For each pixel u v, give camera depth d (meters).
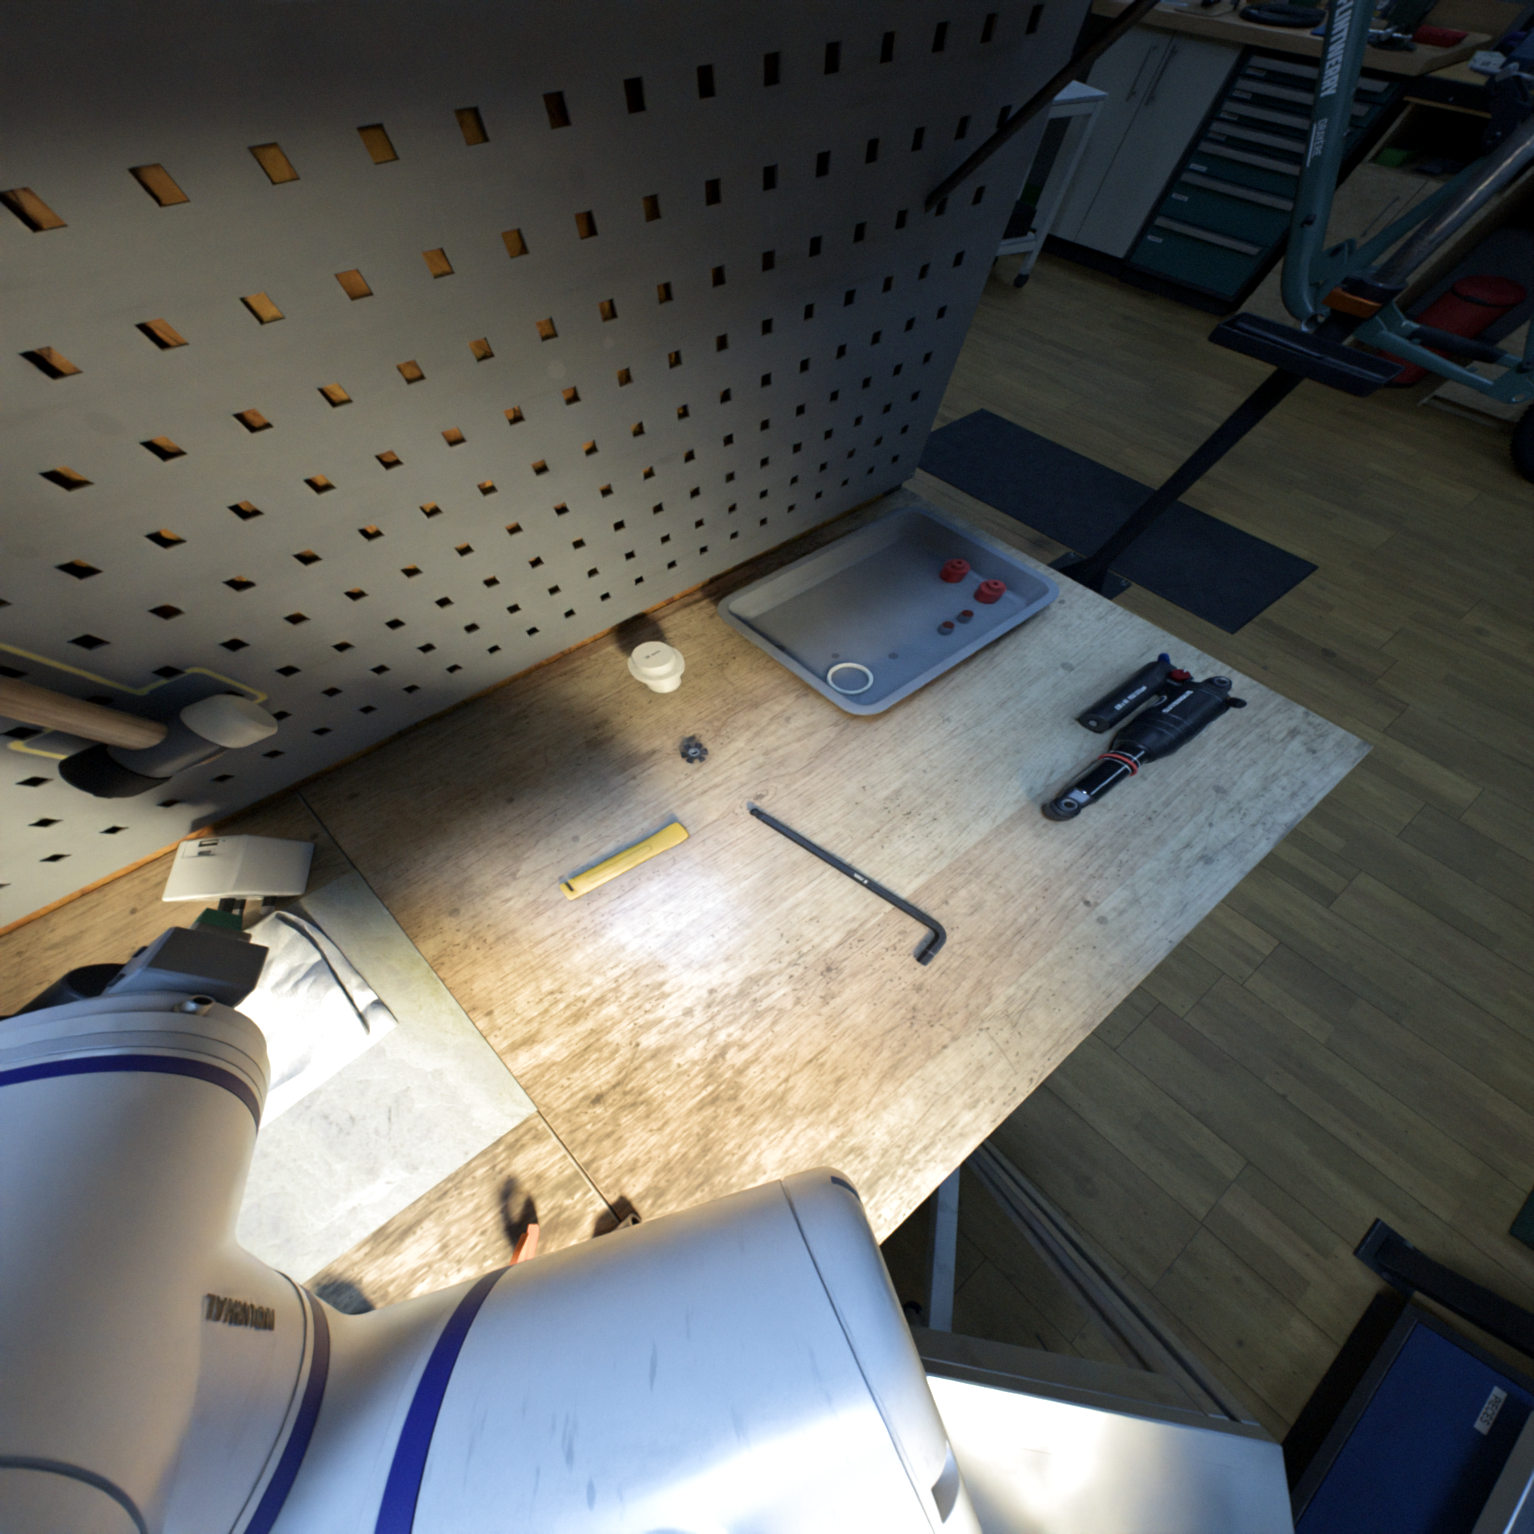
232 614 0.294
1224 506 1.929
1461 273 2.280
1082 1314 0.936
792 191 0.283
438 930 0.410
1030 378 2.299
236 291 0.197
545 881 0.428
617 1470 0.117
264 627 0.311
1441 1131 1.067
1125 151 2.359
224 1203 0.140
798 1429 0.119
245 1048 0.185
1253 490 1.972
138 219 0.172
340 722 0.409
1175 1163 1.036
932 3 0.250
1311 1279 0.961
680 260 0.278
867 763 0.481
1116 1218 0.997
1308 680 1.575
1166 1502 0.366
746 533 0.518
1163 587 1.735
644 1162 0.345
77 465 0.210
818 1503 0.112
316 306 0.213
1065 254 2.809
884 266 0.356
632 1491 0.114
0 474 0.200
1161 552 1.809
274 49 0.162
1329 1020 1.156
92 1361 0.096
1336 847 1.337
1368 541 1.853
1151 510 1.392
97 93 0.151
